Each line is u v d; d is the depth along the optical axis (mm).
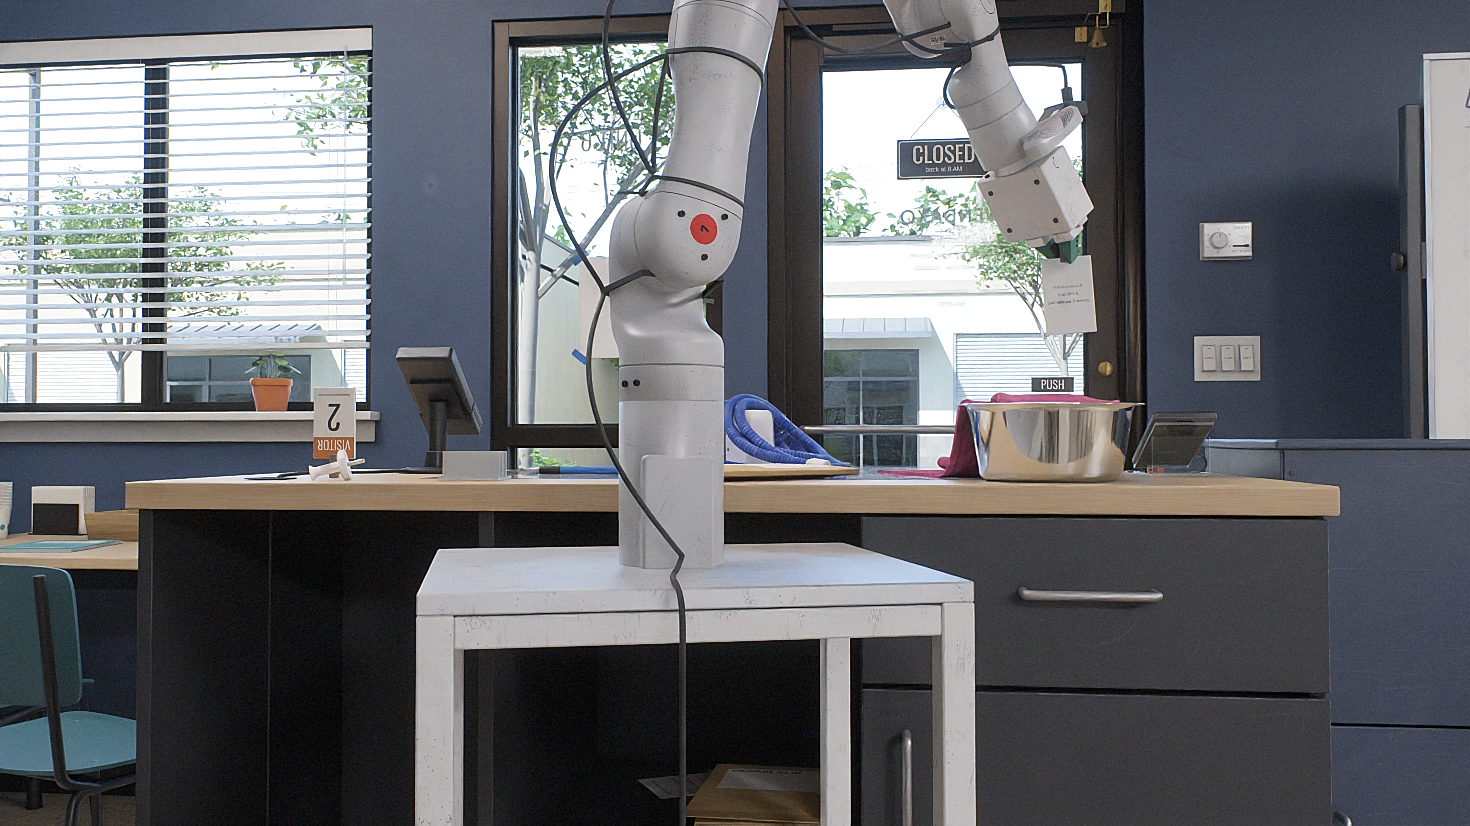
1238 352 3284
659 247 1075
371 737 1981
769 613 955
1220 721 1309
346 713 1987
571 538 1778
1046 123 1395
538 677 1606
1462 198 2783
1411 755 1496
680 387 1089
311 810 1879
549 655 1659
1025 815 1330
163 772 1495
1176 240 3315
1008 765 1333
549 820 1625
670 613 942
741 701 1913
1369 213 3259
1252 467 1638
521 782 1529
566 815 1647
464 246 3544
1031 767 1330
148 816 1466
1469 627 1494
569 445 3553
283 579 1795
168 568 1507
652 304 1141
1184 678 1314
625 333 1112
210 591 1601
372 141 3583
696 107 1095
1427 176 2788
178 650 1528
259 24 3633
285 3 3625
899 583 973
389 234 3570
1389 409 3241
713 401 1107
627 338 1107
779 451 1695
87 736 2375
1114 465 1409
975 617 1341
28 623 2085
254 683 1711
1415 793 1494
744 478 1485
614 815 1646
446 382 1796
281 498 1436
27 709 2697
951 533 1346
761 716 1909
